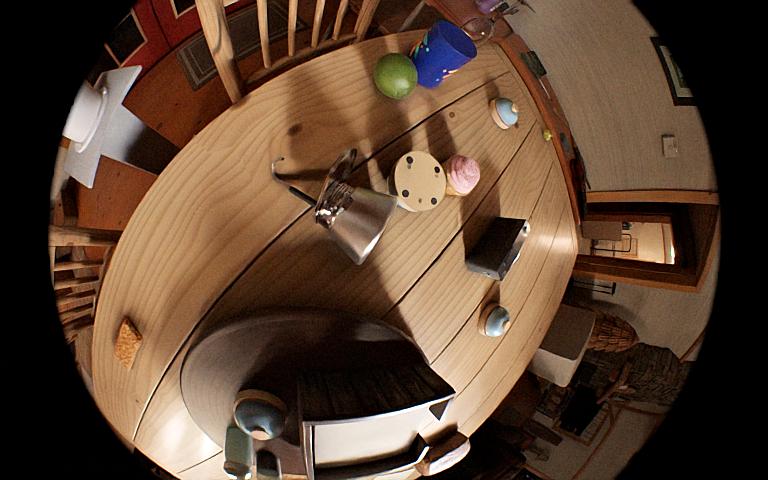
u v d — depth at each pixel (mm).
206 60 583
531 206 439
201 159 170
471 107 339
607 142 664
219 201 185
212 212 182
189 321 165
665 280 463
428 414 335
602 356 1216
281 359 185
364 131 254
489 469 873
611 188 801
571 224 622
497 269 276
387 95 247
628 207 1640
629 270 913
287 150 216
